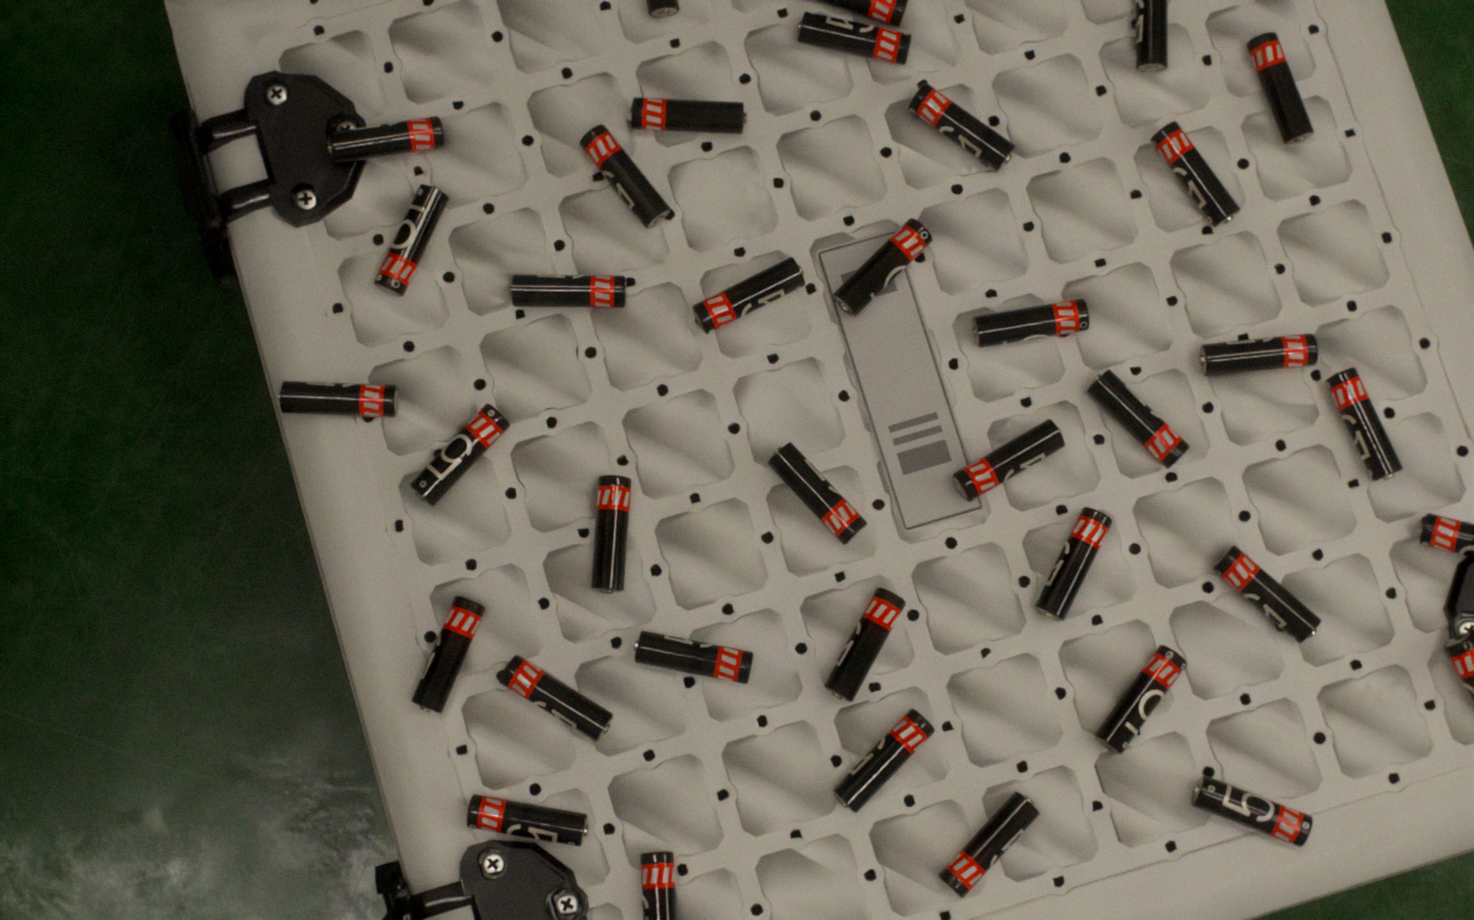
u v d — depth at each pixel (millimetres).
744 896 1019
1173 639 1039
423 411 1051
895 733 1018
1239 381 1058
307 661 1216
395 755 1028
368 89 1074
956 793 1027
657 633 1027
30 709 1210
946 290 1063
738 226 1066
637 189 1054
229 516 1227
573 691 1021
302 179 1059
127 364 1239
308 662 1216
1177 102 1078
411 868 1024
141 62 1266
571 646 1035
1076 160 1074
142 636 1217
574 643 1035
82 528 1225
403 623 1035
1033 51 1083
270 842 1201
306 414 1051
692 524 1044
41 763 1205
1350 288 1065
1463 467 1053
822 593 1040
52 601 1219
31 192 1254
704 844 1022
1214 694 1035
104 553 1223
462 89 1075
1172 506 1048
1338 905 1203
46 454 1231
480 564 1040
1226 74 1081
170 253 1249
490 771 1025
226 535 1226
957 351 1059
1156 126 1077
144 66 1266
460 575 1039
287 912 1195
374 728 1033
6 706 1210
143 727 1209
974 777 1028
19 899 1194
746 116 1065
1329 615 1041
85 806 1202
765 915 1018
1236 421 1055
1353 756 1031
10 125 1259
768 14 1083
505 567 1040
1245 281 1065
